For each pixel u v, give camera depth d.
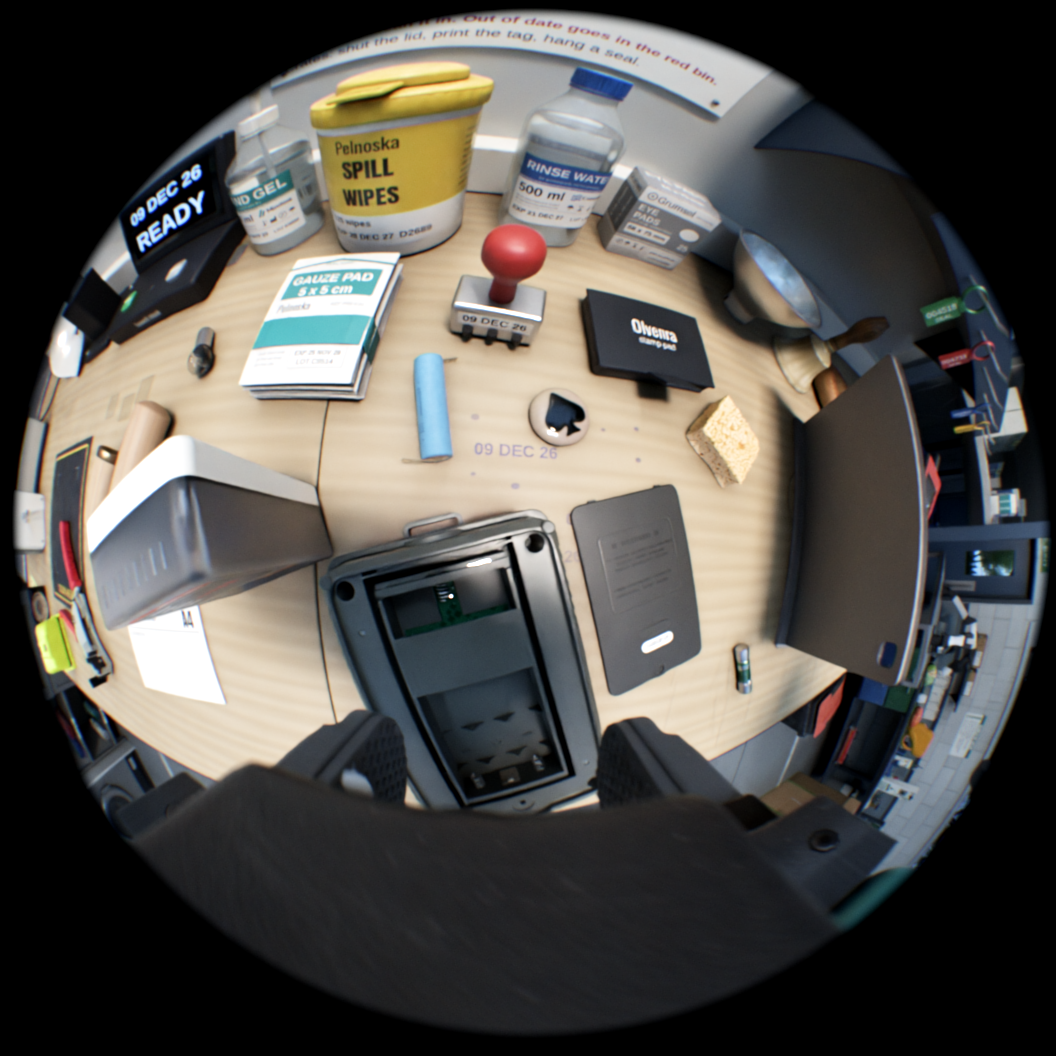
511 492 0.193
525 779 0.124
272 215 0.102
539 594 0.125
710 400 0.238
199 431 0.138
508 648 0.122
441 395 0.169
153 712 0.102
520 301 0.164
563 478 0.202
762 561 0.247
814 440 0.249
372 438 0.174
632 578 0.208
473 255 0.192
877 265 0.137
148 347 0.108
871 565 0.149
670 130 0.105
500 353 0.194
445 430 0.169
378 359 0.175
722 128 0.079
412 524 0.147
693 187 0.176
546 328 0.203
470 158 0.114
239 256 0.133
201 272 0.102
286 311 0.132
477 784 0.121
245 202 0.072
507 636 0.122
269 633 0.152
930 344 0.174
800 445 0.266
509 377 0.195
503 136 0.138
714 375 0.242
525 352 0.199
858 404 0.169
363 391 0.170
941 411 0.369
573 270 0.212
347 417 0.170
